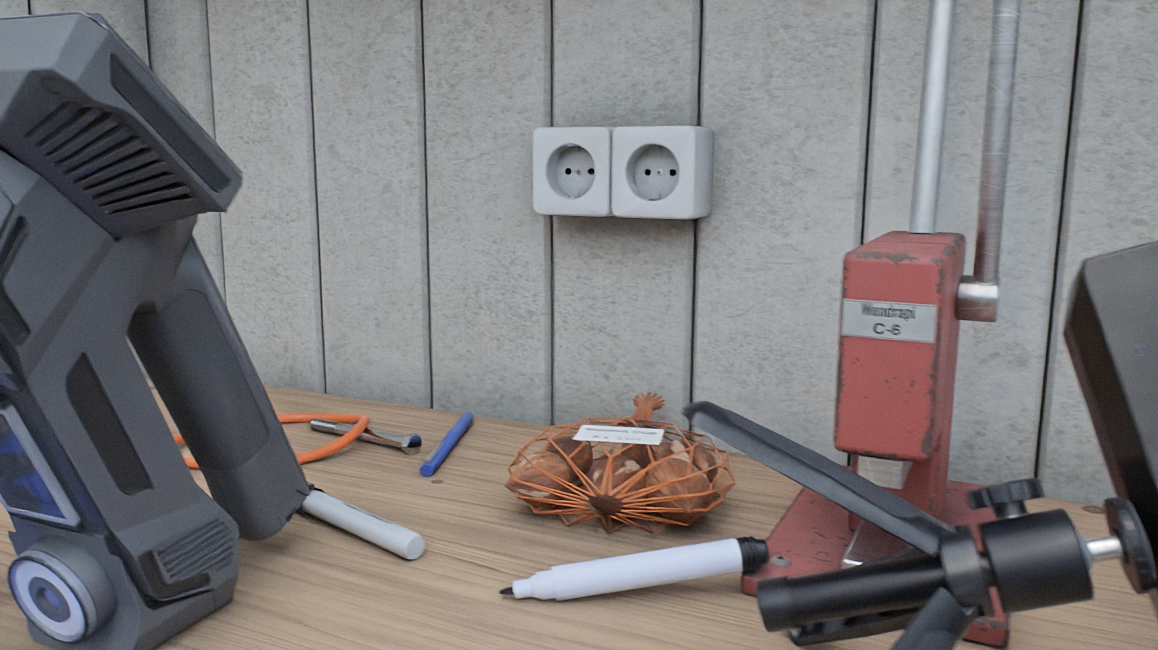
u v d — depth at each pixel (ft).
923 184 1.668
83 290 1.164
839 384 1.408
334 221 2.739
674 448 1.870
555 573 1.462
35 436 1.152
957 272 1.557
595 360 2.432
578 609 1.449
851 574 1.091
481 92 2.453
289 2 2.680
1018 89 1.904
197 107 2.901
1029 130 1.907
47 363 1.131
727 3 2.136
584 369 2.450
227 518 1.411
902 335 1.352
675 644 1.347
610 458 1.697
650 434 1.808
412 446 2.190
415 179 2.590
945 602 1.009
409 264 2.646
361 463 2.132
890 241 1.540
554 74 2.355
